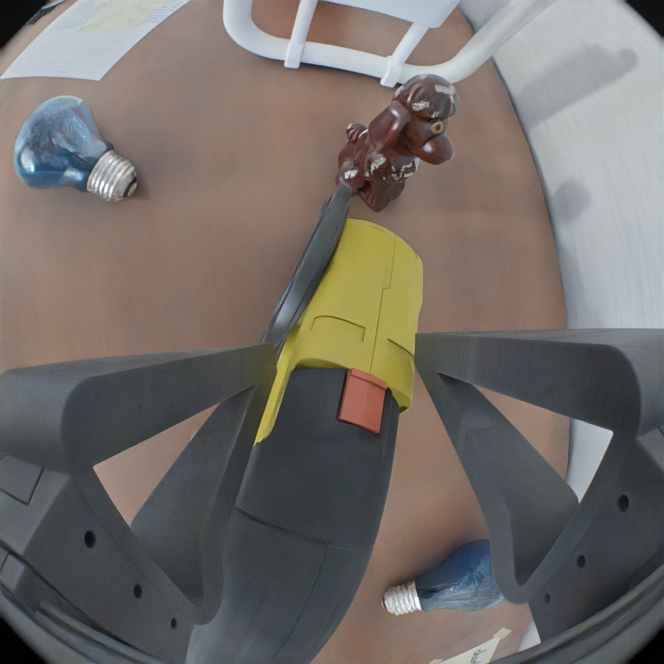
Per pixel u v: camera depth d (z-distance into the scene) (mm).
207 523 52
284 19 183
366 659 200
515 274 226
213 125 175
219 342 178
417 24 137
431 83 101
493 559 52
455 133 215
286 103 186
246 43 157
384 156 145
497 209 223
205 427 72
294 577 61
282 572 61
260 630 55
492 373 56
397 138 123
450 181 213
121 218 163
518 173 230
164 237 170
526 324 228
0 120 120
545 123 219
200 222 175
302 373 91
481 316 217
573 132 193
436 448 210
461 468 215
